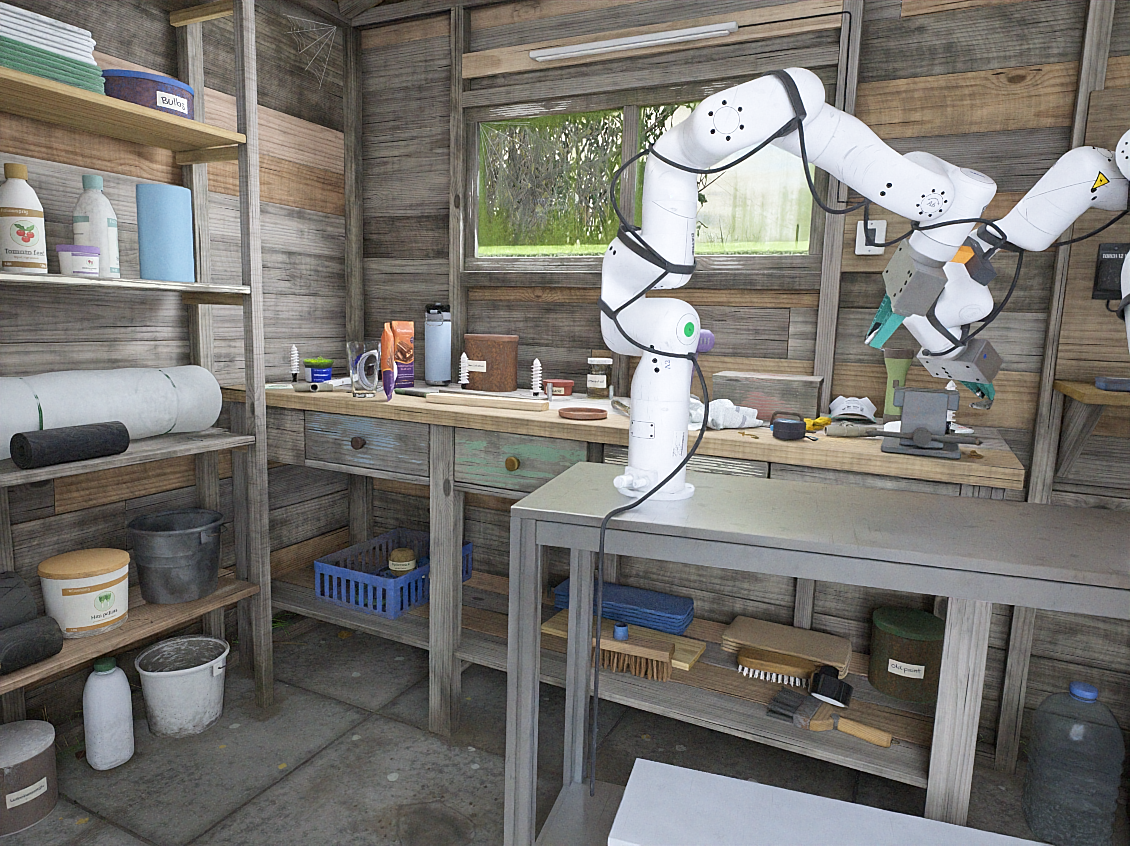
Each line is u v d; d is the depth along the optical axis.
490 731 1.910
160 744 1.811
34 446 1.409
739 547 0.988
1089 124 1.565
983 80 1.689
